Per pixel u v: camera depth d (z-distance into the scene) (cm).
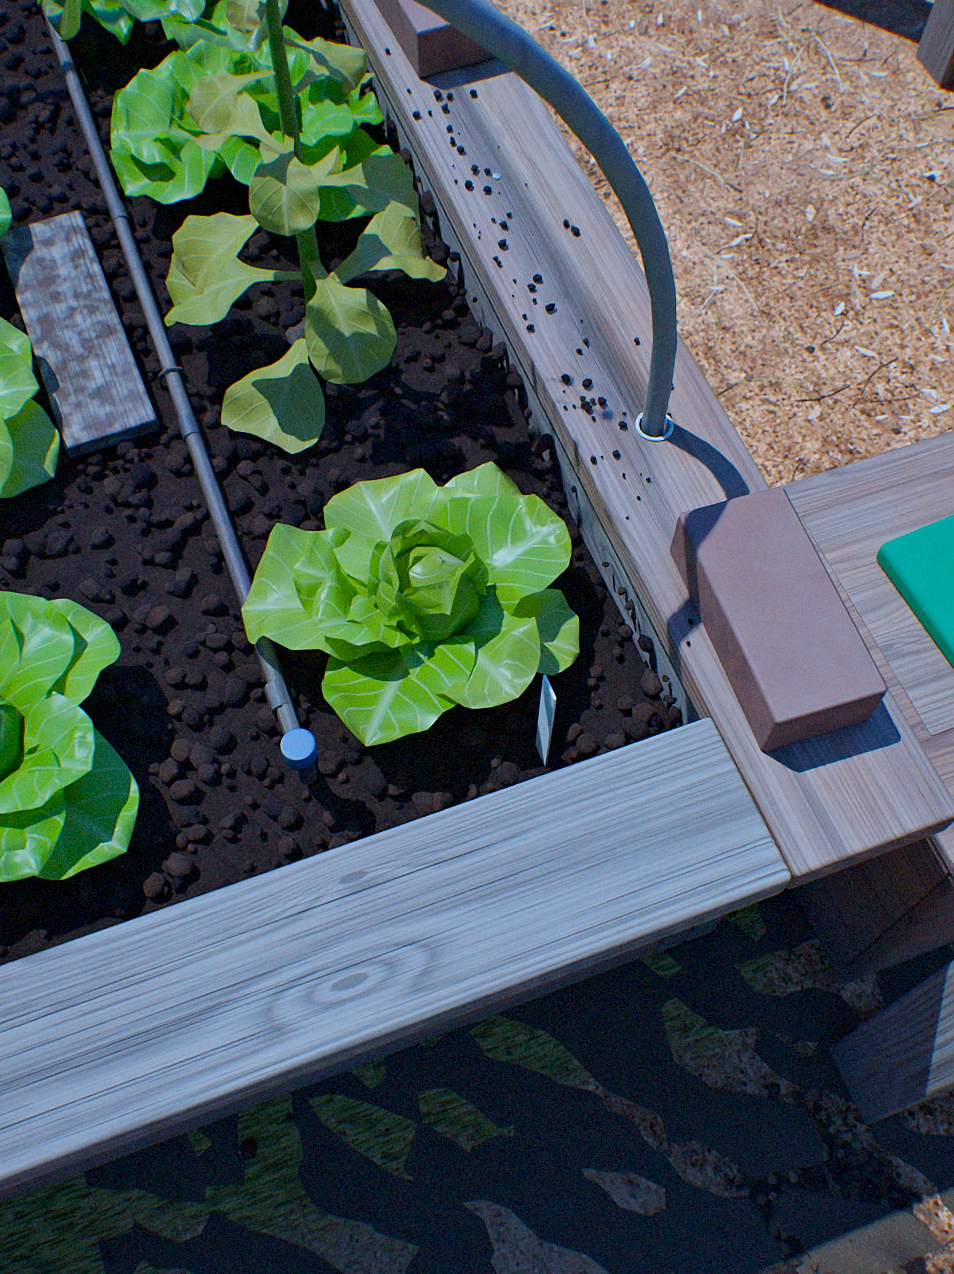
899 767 94.0
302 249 114.2
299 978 86.5
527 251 119.1
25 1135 81.7
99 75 145.8
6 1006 85.6
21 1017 85.3
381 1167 135.1
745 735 95.2
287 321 125.8
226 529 112.8
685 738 95.2
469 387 123.7
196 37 134.8
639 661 109.2
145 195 136.1
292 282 128.2
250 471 117.4
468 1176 134.7
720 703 96.5
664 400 105.2
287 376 120.3
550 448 121.0
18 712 98.5
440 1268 130.5
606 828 91.7
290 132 101.8
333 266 129.6
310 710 107.2
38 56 146.9
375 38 133.8
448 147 125.9
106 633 103.4
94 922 98.2
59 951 87.4
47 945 97.4
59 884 99.6
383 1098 138.5
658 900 89.2
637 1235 131.9
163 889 98.7
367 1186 134.1
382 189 108.1
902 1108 125.7
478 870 90.2
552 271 117.9
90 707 105.8
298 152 103.9
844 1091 138.9
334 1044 84.4
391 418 121.5
